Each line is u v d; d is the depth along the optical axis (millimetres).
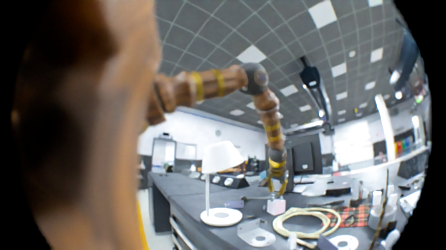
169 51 2699
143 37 87
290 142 971
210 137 6353
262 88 297
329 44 1994
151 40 106
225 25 2087
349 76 2817
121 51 63
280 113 6578
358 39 1383
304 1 1230
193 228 449
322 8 1199
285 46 2455
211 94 259
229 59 3074
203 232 366
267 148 1149
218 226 386
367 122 5840
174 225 566
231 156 488
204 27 2127
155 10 1560
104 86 55
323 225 241
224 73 256
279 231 291
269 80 3868
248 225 342
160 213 1414
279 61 2987
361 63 2039
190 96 226
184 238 443
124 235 54
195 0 1508
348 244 90
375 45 1133
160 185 1059
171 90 210
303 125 6981
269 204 507
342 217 227
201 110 6355
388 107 3804
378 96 3081
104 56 58
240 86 274
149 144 4405
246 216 476
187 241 415
